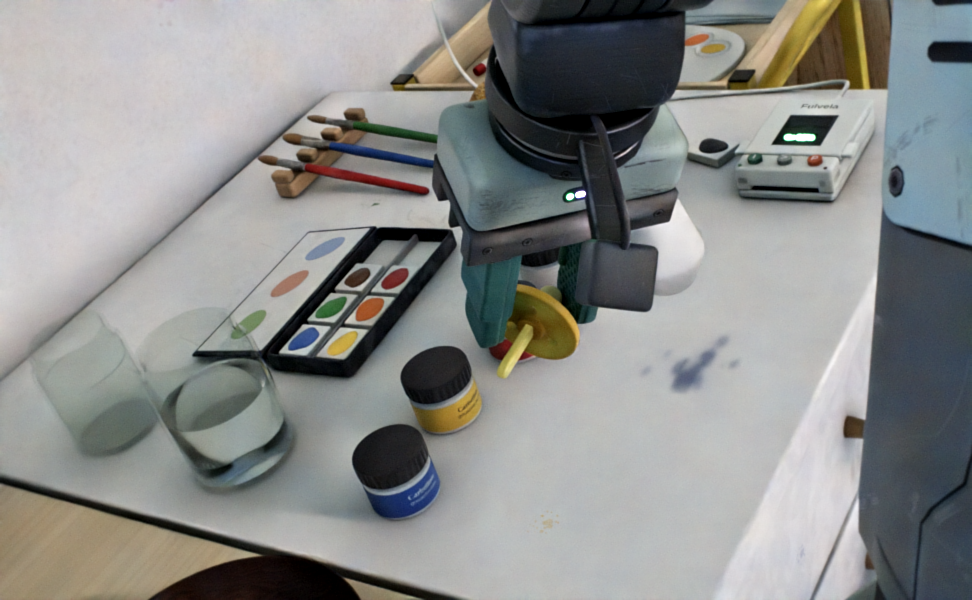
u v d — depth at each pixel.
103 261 1.175
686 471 0.758
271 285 1.060
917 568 0.159
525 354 0.886
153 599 0.723
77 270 1.152
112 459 0.938
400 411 0.887
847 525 0.906
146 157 1.206
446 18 1.582
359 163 1.229
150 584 0.812
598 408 0.829
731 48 1.328
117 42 1.165
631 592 0.694
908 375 0.173
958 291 0.160
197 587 0.730
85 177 1.150
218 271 1.131
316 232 1.116
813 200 0.955
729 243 0.940
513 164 0.493
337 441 0.879
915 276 0.170
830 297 0.854
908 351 0.172
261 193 1.236
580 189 0.506
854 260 0.880
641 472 0.768
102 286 1.177
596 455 0.792
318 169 1.194
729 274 0.908
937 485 0.161
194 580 0.729
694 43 1.362
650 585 0.694
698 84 1.207
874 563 0.177
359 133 1.269
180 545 0.836
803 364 0.807
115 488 0.908
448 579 0.741
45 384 1.055
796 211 0.949
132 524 0.868
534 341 0.615
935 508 0.158
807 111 1.007
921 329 0.169
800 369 0.804
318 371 0.947
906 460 0.169
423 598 0.749
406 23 1.517
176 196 1.242
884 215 0.179
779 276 0.890
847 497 0.898
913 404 0.171
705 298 0.893
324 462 0.864
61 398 1.030
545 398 0.853
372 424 0.883
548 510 0.764
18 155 1.089
